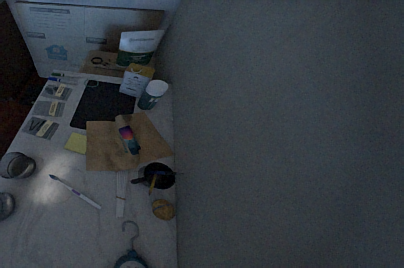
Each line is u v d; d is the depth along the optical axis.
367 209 0.166
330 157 0.202
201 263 0.363
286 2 0.310
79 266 0.443
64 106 0.756
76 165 0.599
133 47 0.921
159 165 0.527
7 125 1.518
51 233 0.485
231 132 0.368
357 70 0.197
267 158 0.276
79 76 0.851
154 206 0.487
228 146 0.367
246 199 0.296
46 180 0.572
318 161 0.212
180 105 0.669
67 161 0.608
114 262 0.445
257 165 0.291
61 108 0.750
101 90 0.806
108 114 0.723
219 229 0.338
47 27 1.335
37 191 0.552
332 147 0.202
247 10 0.411
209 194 0.389
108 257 0.452
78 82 0.844
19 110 1.614
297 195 0.225
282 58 0.292
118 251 0.458
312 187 0.212
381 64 0.180
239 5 0.447
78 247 0.465
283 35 0.301
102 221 0.499
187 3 0.893
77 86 0.828
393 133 0.162
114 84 0.827
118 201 0.526
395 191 0.154
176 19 1.033
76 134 0.662
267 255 0.243
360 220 0.169
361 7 0.206
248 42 0.382
